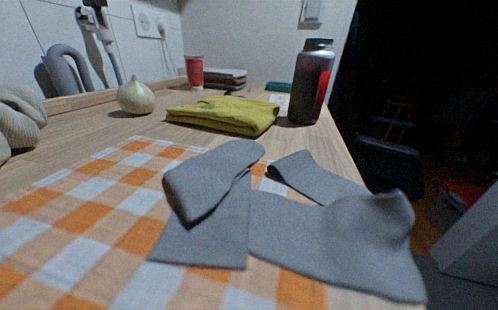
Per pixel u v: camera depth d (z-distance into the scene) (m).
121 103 0.359
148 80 0.697
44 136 0.281
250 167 0.232
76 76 0.468
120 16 0.550
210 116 0.321
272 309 0.104
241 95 0.622
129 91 0.352
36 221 0.147
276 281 0.117
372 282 0.118
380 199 0.149
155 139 0.289
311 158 0.242
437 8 4.294
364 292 0.115
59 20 0.416
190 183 0.173
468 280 1.022
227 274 0.120
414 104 1.977
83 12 0.455
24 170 0.206
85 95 0.409
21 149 0.245
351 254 0.128
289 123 0.393
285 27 0.720
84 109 0.405
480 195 1.204
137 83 0.362
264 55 0.788
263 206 0.170
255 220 0.156
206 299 0.107
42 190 0.178
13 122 0.210
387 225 0.143
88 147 0.259
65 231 0.140
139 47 0.633
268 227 0.151
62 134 0.291
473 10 4.157
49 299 0.102
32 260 0.121
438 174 1.982
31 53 0.382
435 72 5.636
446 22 6.493
